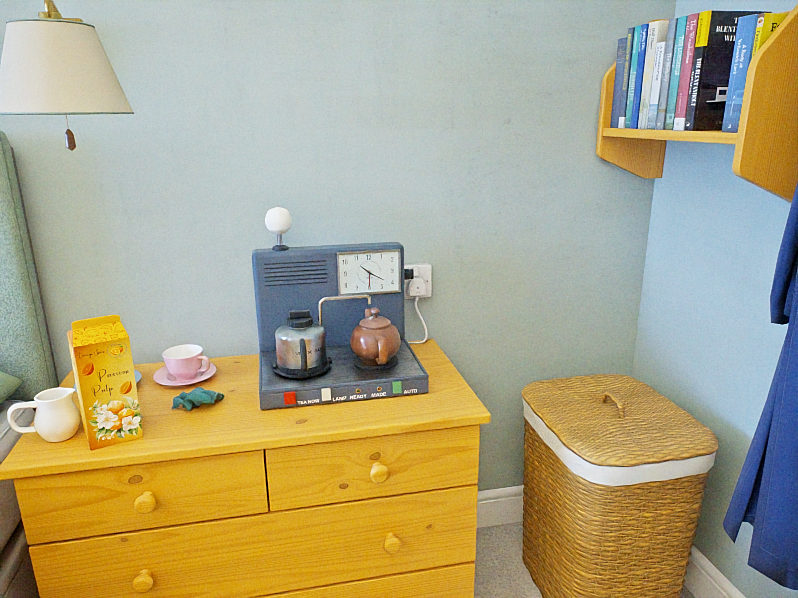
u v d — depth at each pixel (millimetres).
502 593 1573
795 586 1074
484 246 1571
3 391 1258
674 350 1586
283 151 1398
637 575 1359
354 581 1264
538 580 1576
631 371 1784
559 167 1550
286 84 1357
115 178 1341
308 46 1343
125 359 1068
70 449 1081
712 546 1498
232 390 1305
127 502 1100
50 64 930
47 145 1294
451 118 1456
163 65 1295
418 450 1196
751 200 1299
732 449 1406
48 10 973
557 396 1505
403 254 1406
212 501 1135
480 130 1479
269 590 1220
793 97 1061
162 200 1375
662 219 1596
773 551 1091
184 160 1359
